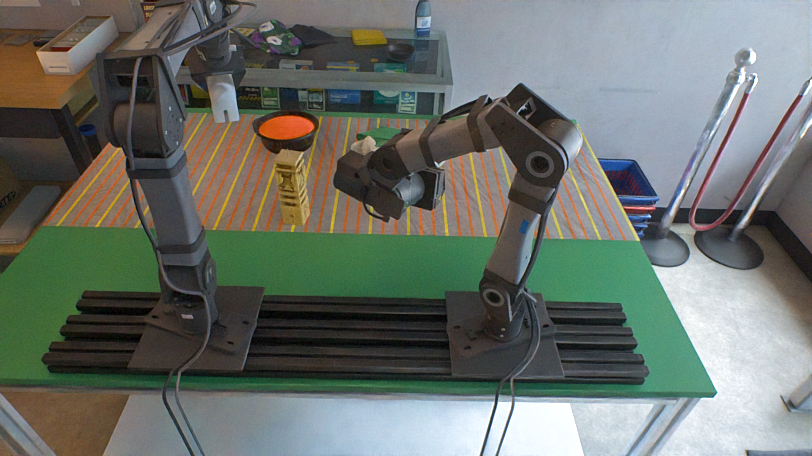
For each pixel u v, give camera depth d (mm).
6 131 1687
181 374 875
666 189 2533
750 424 1809
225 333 877
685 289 2306
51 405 1778
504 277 802
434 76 1708
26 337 930
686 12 1975
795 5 1952
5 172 2322
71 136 1718
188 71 1677
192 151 1418
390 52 1808
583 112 2261
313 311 948
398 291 1047
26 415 1746
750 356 2035
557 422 1542
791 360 2026
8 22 2023
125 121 654
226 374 875
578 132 665
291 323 924
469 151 702
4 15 2005
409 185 881
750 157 2405
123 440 1455
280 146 1383
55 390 907
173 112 684
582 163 1437
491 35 2042
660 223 2438
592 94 2205
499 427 1524
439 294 1044
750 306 2240
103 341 912
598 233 1206
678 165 2439
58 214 1195
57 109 1652
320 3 1968
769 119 2274
